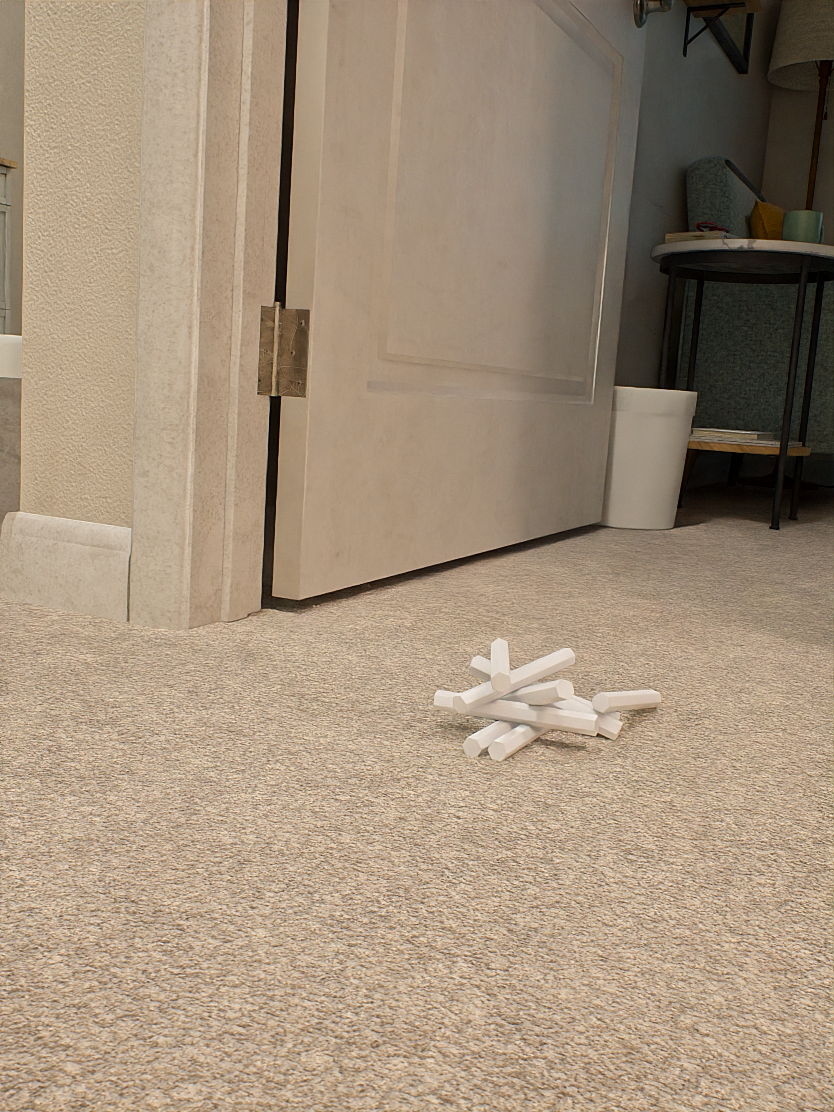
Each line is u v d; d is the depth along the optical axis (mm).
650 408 2084
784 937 518
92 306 1068
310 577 1168
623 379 2604
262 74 1035
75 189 1062
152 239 1008
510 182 1515
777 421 2688
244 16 1015
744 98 3379
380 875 555
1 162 3734
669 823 649
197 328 1016
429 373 1385
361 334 1200
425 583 1396
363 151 1156
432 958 477
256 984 448
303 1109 373
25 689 831
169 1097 375
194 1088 380
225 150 1017
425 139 1280
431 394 1380
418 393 1347
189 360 1015
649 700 868
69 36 1046
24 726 746
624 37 1862
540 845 605
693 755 778
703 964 488
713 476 3614
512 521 1679
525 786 694
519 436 1660
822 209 3714
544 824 635
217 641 1020
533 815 647
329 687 890
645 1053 418
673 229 2835
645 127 2508
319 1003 437
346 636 1074
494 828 624
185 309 1008
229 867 552
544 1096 388
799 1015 452
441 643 1071
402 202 1249
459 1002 444
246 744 739
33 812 604
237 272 1048
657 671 1016
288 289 1120
